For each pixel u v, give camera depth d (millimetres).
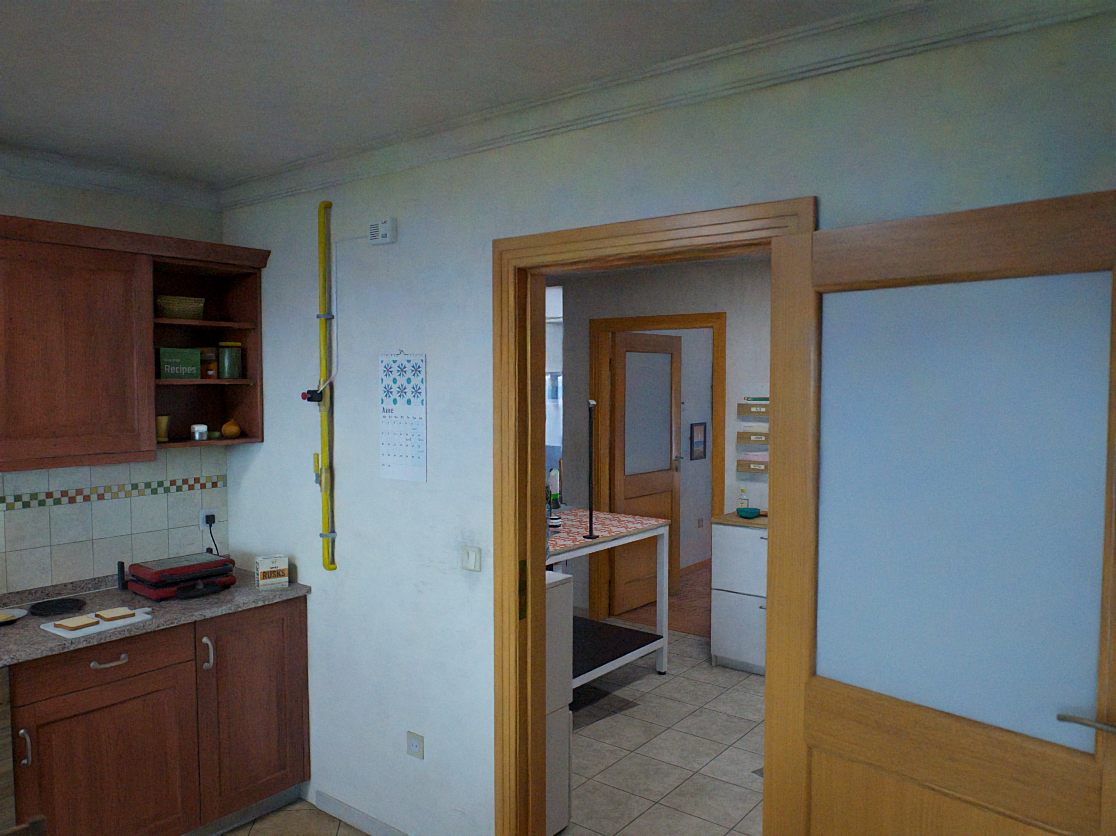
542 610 2710
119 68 2166
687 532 7378
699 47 2042
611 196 2358
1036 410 1601
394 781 3039
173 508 3459
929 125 1833
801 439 1968
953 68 1798
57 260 2782
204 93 2364
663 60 2127
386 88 2333
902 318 1793
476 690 2762
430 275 2819
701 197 2185
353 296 3072
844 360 1897
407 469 2920
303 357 3275
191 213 3488
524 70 2198
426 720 2919
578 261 2448
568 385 6039
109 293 2921
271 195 3336
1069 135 1670
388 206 2936
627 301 5700
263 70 2190
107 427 2934
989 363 1663
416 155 2804
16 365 2695
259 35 1965
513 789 2661
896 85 1872
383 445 2994
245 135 2777
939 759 1745
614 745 3907
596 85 2273
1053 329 1574
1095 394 1525
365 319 3035
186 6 1807
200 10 1827
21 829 1509
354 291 3068
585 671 4234
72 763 2631
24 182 2984
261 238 3422
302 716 3322
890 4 1787
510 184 2586
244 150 2960
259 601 3117
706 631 5685
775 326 2010
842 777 1923
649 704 4404
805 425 1959
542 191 2509
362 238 3029
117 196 3246
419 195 2837
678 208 2228
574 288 5972
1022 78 1717
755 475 5163
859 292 1864
